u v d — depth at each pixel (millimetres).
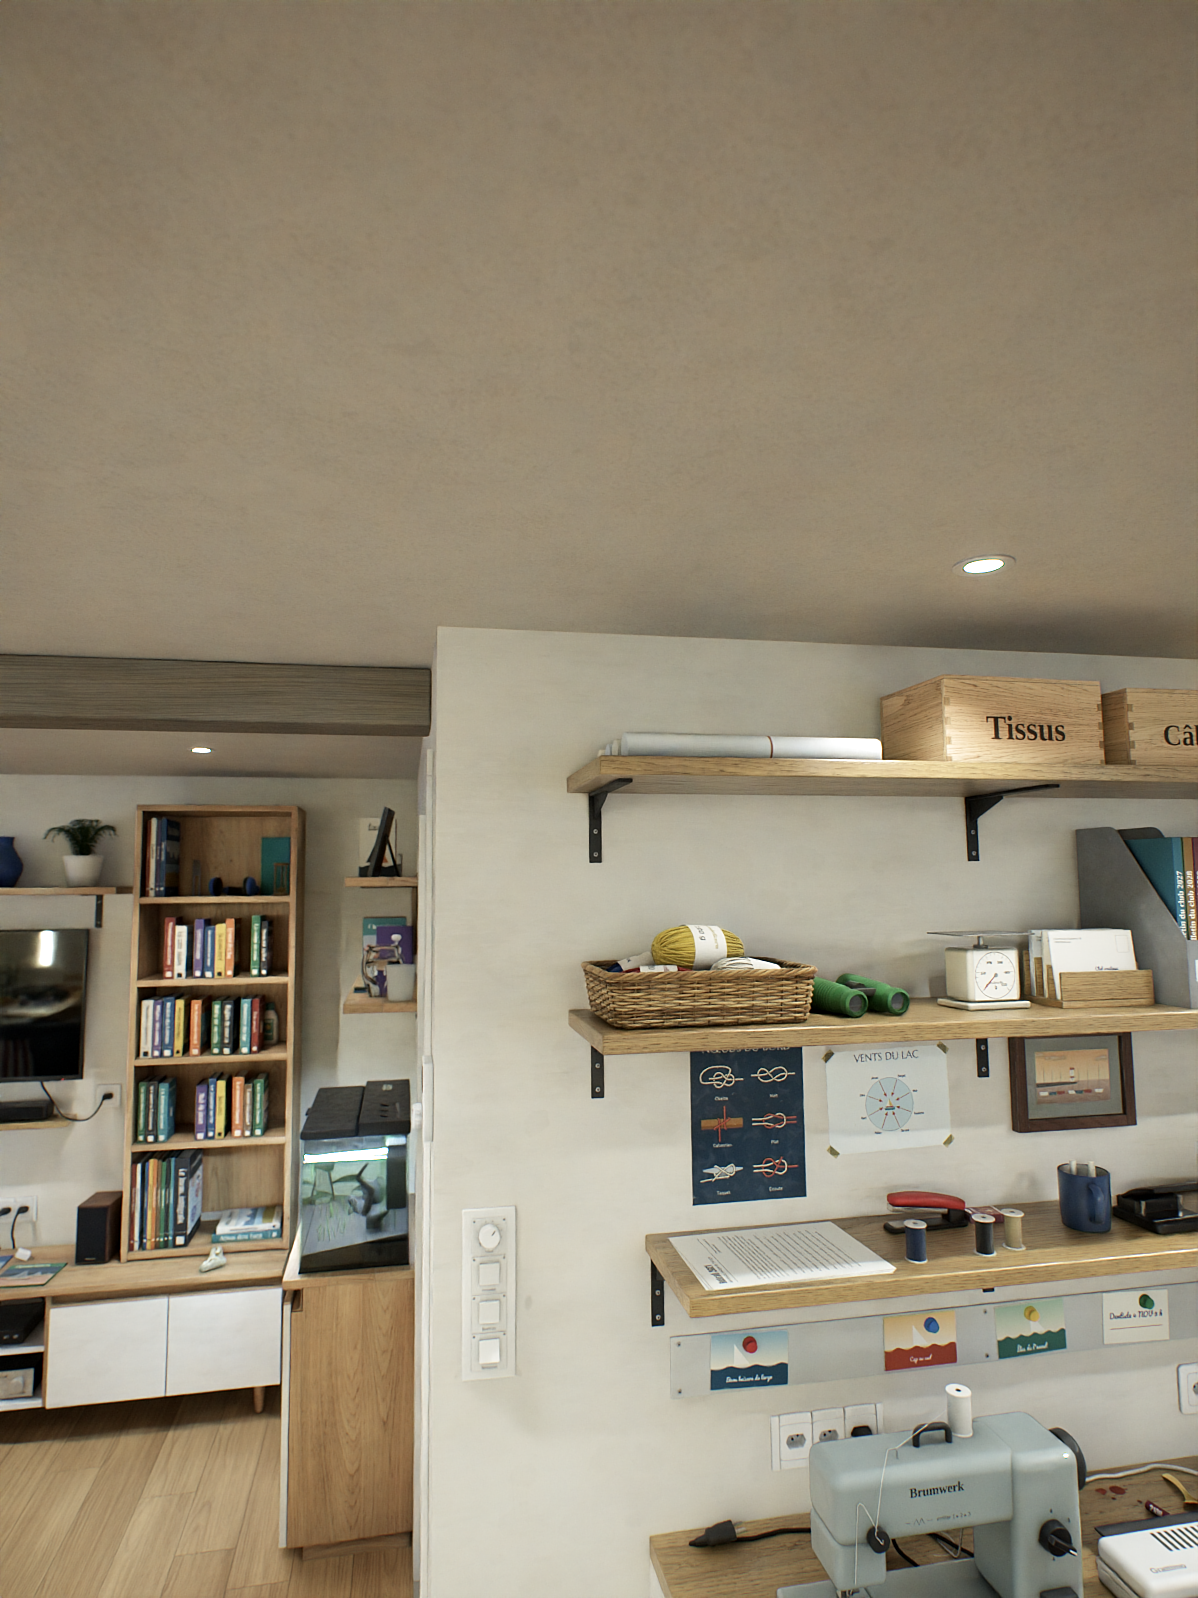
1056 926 1814
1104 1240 1559
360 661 1886
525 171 595
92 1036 3648
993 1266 1458
